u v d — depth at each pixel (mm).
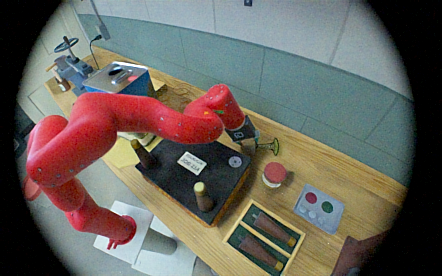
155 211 601
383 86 399
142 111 368
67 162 275
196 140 420
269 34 516
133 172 705
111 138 299
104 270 1151
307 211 556
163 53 930
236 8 521
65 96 1111
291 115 672
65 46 838
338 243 486
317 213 548
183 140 408
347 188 591
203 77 856
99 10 1041
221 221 566
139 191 652
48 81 1297
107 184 1612
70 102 1058
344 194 579
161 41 870
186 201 513
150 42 935
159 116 383
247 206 575
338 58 436
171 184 551
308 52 478
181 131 390
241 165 573
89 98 312
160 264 1169
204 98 486
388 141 476
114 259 1204
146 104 377
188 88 939
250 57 615
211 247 519
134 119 361
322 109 569
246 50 606
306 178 632
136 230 712
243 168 566
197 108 467
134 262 633
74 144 267
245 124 553
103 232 555
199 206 473
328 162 655
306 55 488
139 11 811
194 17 644
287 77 576
